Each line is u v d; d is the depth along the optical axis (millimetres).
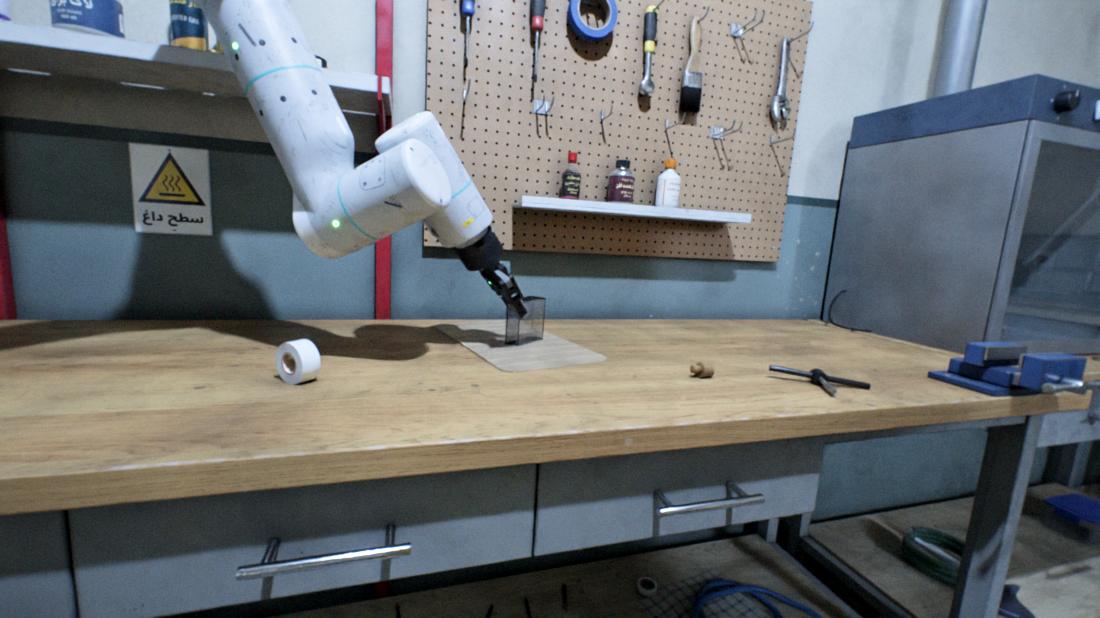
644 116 1138
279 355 609
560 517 547
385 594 1142
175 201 902
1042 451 1913
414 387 617
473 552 520
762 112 1235
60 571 405
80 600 413
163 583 431
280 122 592
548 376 698
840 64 1309
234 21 571
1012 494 846
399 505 486
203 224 922
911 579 1286
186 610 441
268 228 958
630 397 628
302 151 599
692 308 1296
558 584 1191
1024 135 931
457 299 1098
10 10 792
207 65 723
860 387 727
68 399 515
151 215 895
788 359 889
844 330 1241
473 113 1019
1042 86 923
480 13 991
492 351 810
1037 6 1497
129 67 740
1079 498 1606
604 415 560
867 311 1243
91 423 462
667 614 1116
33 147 829
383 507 481
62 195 852
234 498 437
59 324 829
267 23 580
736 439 579
